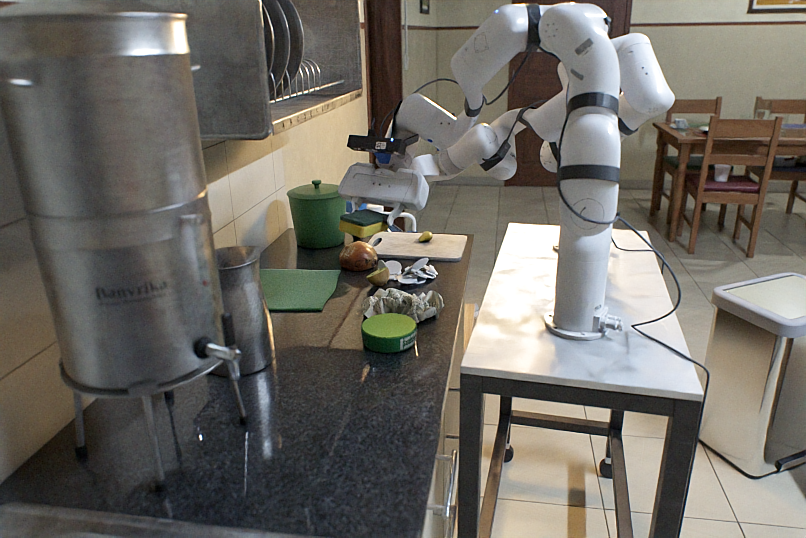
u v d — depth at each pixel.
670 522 1.087
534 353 1.119
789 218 4.868
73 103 0.654
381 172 1.297
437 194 5.766
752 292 2.051
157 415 0.993
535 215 5.059
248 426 0.961
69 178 0.682
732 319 2.029
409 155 1.309
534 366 1.076
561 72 1.291
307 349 1.194
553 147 1.471
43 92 0.648
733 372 2.057
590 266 1.124
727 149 4.094
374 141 1.236
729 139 4.016
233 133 1.082
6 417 0.851
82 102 0.656
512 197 5.617
